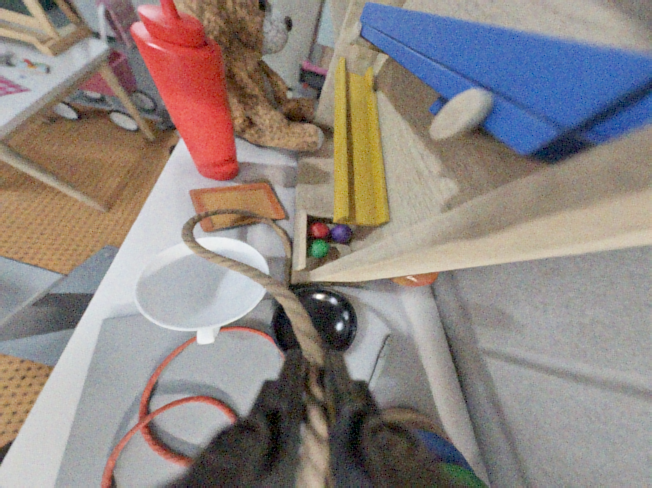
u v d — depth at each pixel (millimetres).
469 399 213
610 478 127
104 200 909
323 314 209
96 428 133
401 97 185
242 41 187
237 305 172
